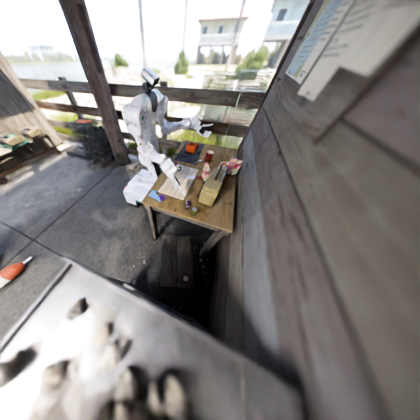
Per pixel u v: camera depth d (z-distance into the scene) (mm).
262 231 539
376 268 203
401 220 194
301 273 319
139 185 1593
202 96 1457
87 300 439
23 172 2426
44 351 364
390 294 183
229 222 798
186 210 862
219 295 770
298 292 312
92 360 352
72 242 1505
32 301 1145
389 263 192
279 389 242
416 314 160
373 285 201
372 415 168
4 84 2123
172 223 1664
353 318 211
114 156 2586
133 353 360
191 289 1194
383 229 209
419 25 235
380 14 313
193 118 1300
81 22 1210
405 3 267
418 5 244
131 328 393
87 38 1289
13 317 1076
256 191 715
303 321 282
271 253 446
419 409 142
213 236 972
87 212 1792
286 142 571
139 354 359
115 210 1811
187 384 325
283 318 329
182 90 1487
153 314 414
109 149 2430
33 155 2738
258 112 1221
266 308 393
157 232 1452
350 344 206
